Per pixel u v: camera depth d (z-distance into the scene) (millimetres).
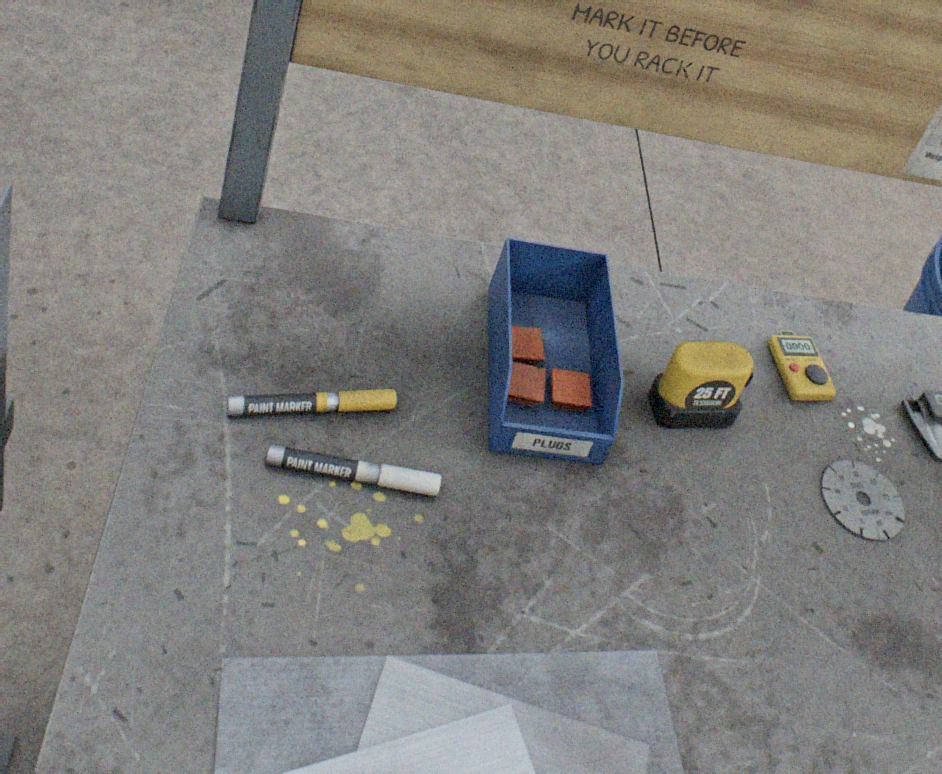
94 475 1772
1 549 1635
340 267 1116
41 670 1519
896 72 1089
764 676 889
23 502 1702
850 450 1109
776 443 1090
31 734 1452
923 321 1301
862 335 1252
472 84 1063
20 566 1624
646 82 1075
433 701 799
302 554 864
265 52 1019
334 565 864
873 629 951
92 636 771
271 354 1008
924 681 923
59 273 2069
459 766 766
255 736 748
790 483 1055
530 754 788
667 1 1027
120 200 2257
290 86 2703
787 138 1125
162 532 846
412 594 863
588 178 2741
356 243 1149
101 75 2542
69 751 709
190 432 922
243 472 906
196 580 824
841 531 1026
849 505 1049
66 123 2388
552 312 1143
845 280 2701
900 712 895
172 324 1004
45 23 2633
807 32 1056
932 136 1135
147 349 1991
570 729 810
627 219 2658
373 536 893
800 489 1052
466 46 1039
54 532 1679
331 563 865
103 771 706
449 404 1019
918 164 1154
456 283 1143
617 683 849
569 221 2594
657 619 904
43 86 2459
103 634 774
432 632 843
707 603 928
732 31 1050
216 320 1021
